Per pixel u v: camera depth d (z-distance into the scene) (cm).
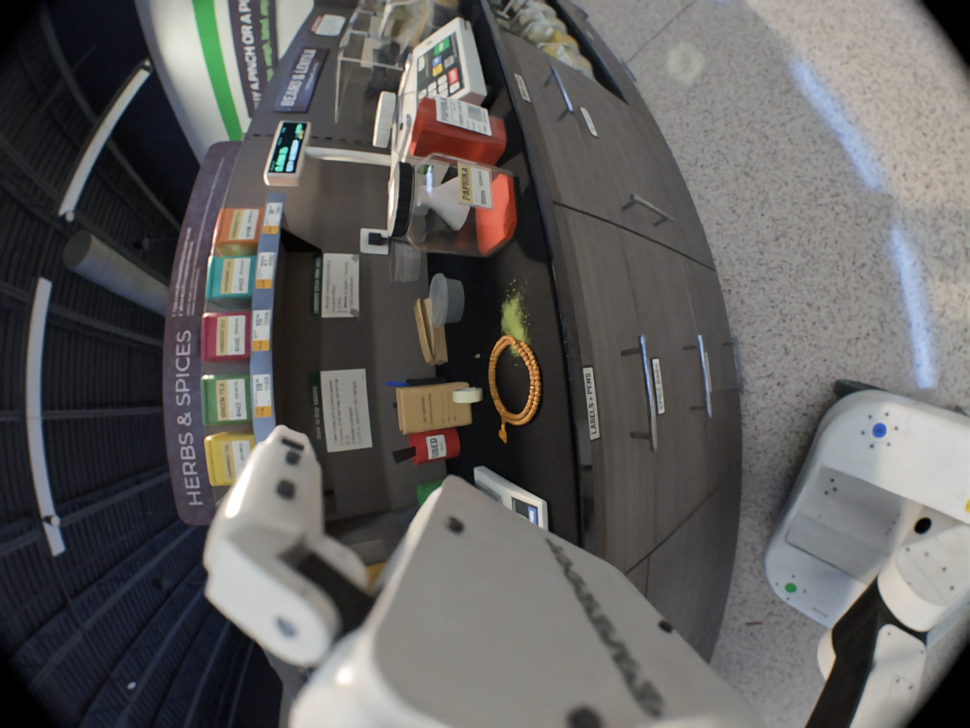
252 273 47.5
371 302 71.5
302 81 66.5
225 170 57.8
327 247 67.7
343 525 56.6
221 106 234.8
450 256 60.7
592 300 36.9
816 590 23.6
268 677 319.5
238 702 221.1
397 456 51.5
